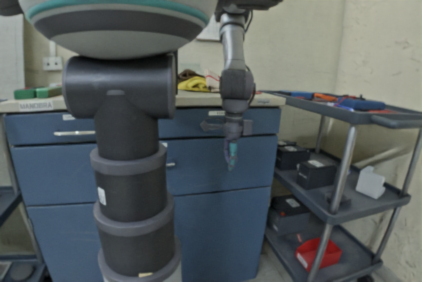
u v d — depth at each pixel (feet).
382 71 3.185
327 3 3.630
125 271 1.114
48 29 0.688
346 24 3.755
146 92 0.902
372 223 3.488
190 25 0.810
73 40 0.727
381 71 3.202
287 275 3.415
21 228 2.810
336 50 3.968
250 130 1.599
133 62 0.903
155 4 0.647
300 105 2.532
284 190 4.690
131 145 0.971
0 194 2.332
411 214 2.810
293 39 3.696
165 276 1.175
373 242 3.448
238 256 2.850
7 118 1.689
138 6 0.635
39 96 1.797
